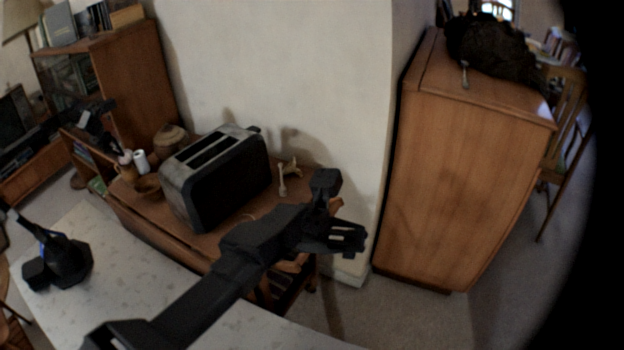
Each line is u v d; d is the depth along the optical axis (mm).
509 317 870
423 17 1154
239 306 674
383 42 659
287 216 386
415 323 1040
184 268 783
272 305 853
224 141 788
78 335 586
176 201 725
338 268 1279
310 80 845
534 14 2520
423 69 806
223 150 798
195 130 1300
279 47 839
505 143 643
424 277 1104
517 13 2798
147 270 782
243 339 597
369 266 1274
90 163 1706
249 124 1088
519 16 2762
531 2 2453
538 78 616
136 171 952
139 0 1043
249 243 344
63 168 2411
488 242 824
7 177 1811
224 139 786
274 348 570
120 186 964
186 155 776
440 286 1074
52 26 1107
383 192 1020
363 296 1221
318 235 454
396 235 1075
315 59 797
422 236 1000
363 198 973
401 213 1006
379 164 864
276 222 377
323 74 809
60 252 732
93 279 754
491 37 680
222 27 908
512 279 1031
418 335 987
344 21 686
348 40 710
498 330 845
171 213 837
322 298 1252
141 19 1012
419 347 936
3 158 551
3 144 1724
